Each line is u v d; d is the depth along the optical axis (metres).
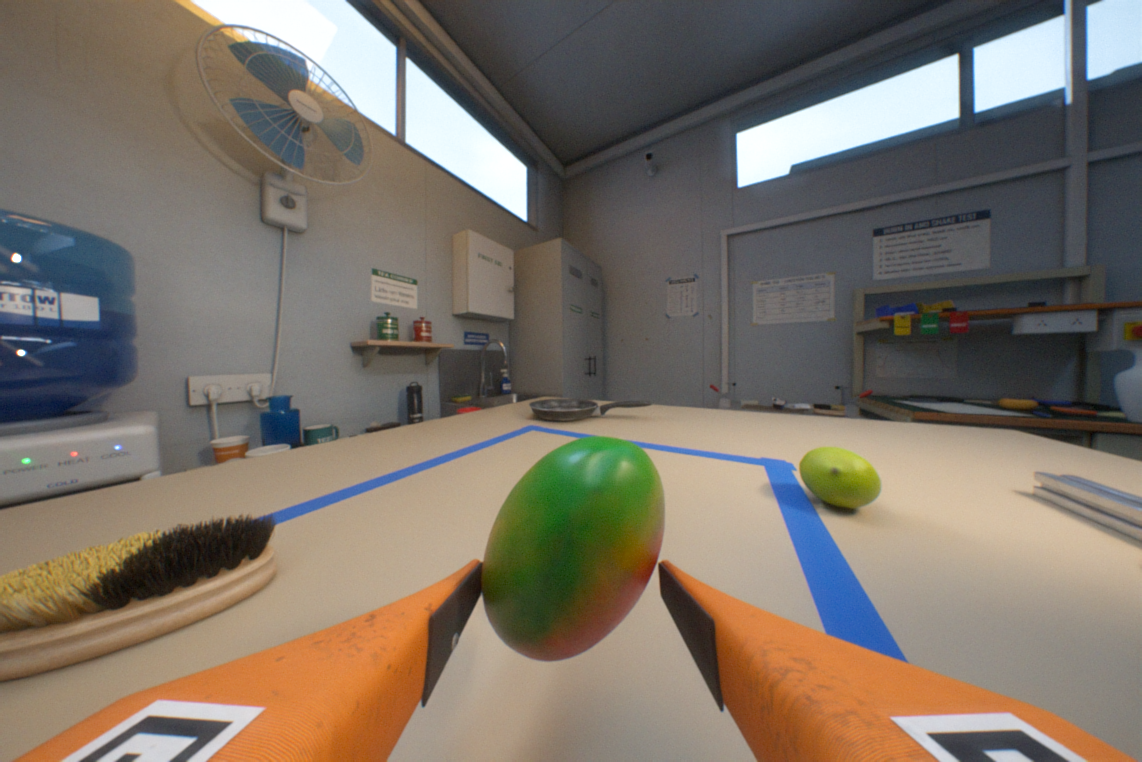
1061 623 0.149
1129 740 0.101
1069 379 1.087
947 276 1.295
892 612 0.162
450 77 1.457
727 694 0.055
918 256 1.344
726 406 1.536
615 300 2.275
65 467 0.421
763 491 0.324
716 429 0.617
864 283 1.463
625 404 0.731
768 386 1.724
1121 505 0.221
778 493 0.317
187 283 0.726
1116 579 0.176
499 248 1.604
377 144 1.148
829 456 0.278
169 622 0.150
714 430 0.609
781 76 1.582
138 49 0.646
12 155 0.525
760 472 0.378
